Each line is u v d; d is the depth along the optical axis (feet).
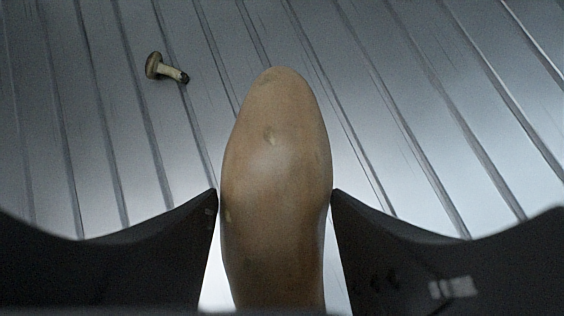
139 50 1.434
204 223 0.404
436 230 1.051
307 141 0.443
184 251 0.330
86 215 1.249
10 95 1.469
